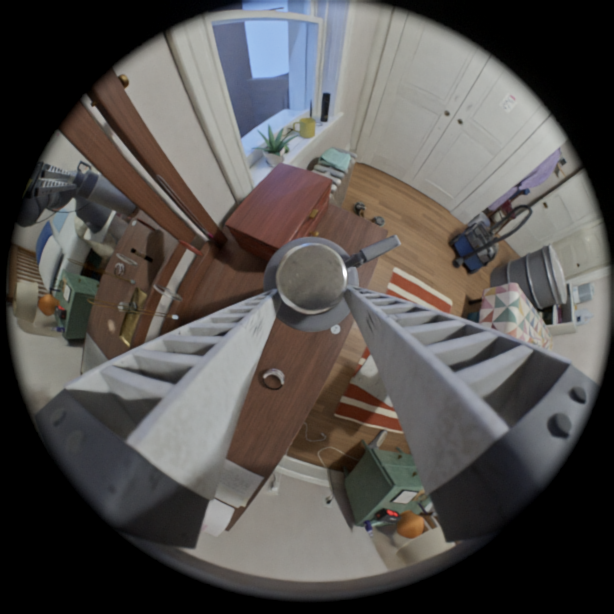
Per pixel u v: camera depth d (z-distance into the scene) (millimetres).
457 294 1360
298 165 808
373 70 571
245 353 51
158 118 139
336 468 1041
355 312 86
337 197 1014
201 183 358
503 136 447
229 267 461
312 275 86
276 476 805
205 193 392
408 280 1355
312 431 1114
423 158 1180
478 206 1219
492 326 894
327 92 533
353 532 407
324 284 86
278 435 379
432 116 738
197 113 200
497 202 1044
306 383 411
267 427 383
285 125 615
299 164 811
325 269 86
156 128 152
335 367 1217
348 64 423
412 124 915
